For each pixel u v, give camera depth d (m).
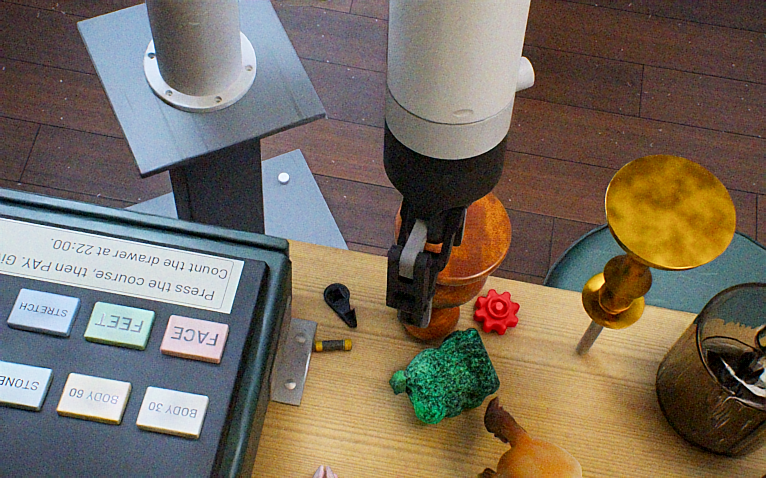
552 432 0.991
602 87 2.123
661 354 1.032
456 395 0.954
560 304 1.048
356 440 0.976
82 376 0.846
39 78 2.049
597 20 2.195
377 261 1.057
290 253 1.054
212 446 0.830
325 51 2.120
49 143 1.989
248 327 0.890
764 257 1.371
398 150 0.670
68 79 2.053
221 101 1.277
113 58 1.305
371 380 1.002
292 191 1.962
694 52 2.173
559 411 1.000
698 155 2.066
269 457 0.964
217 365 0.867
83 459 0.817
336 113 2.058
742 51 2.181
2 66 2.056
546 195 2.007
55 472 0.810
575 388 1.011
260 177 1.480
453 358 0.953
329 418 0.983
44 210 0.953
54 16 2.114
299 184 1.970
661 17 2.208
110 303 0.891
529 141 2.057
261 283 0.915
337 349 1.009
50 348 0.864
